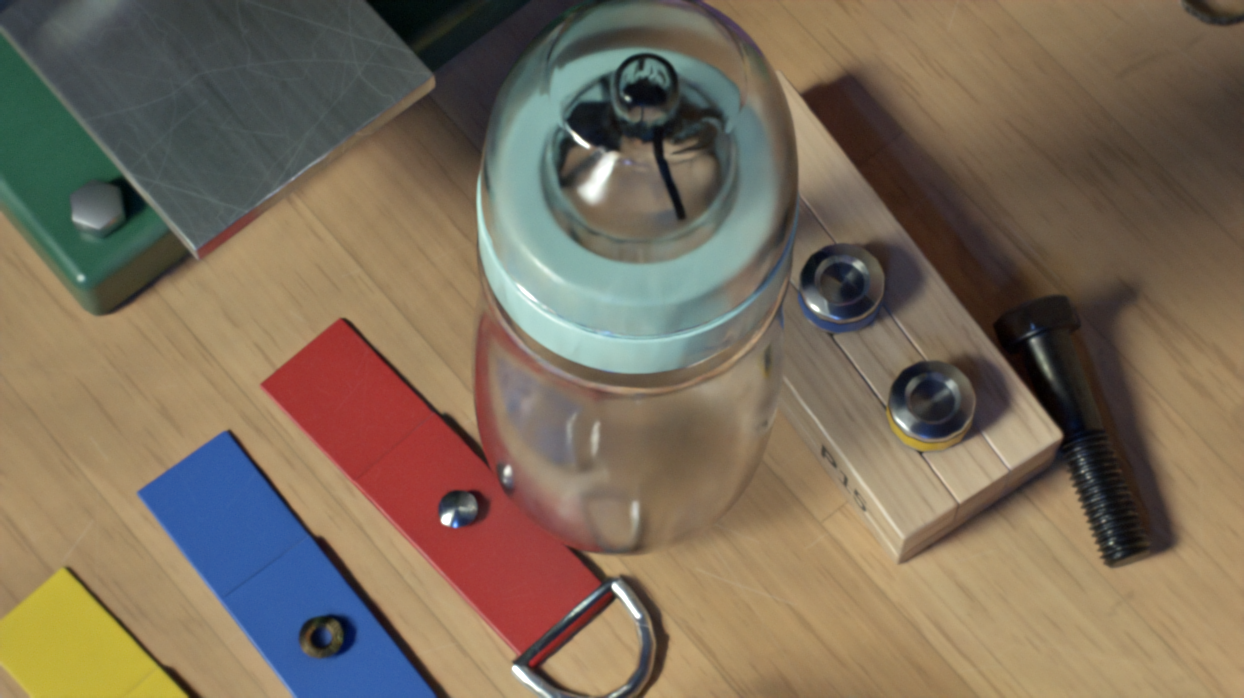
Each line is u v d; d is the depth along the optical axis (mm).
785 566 702
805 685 693
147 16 684
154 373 720
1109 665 694
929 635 696
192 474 709
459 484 706
